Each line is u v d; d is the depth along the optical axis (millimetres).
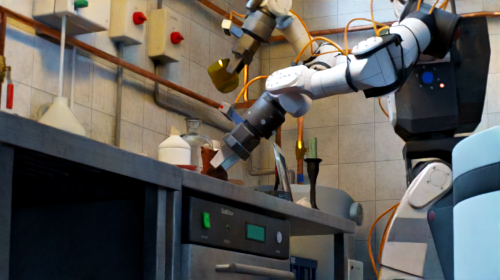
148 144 3400
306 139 4117
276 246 2739
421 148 2775
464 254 821
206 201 2401
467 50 2980
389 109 2883
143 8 3305
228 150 2589
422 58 2745
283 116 2603
